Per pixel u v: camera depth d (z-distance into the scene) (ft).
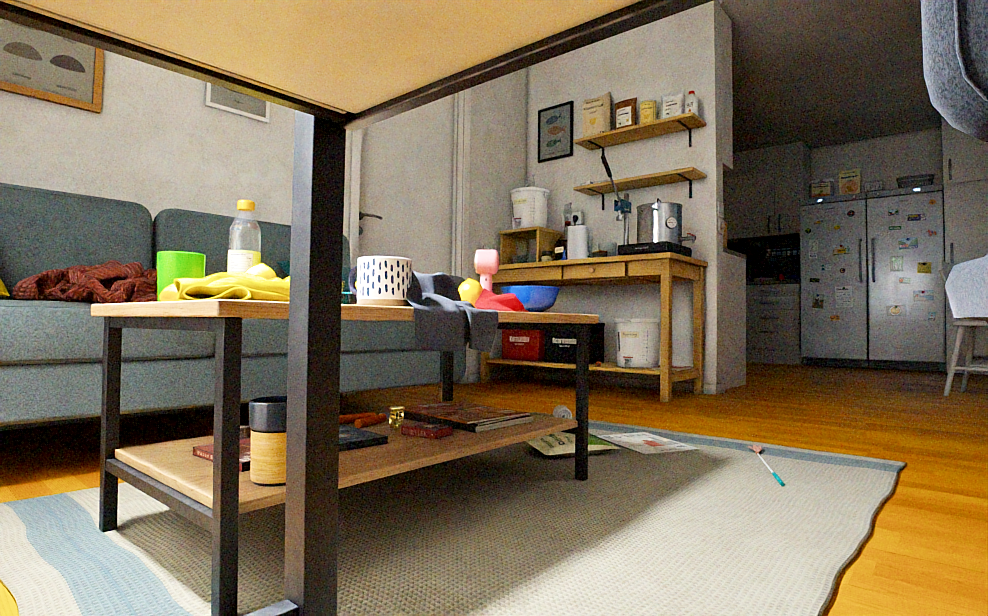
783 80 15.005
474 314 3.395
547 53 1.356
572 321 4.358
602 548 3.187
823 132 18.951
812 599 2.566
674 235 9.873
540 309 4.510
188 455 3.228
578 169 12.832
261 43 1.365
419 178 11.477
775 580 2.764
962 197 16.189
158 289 3.256
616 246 12.131
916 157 18.516
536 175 13.626
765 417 7.951
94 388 4.455
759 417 7.947
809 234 18.754
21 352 4.075
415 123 11.405
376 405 8.689
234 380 2.346
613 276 10.197
